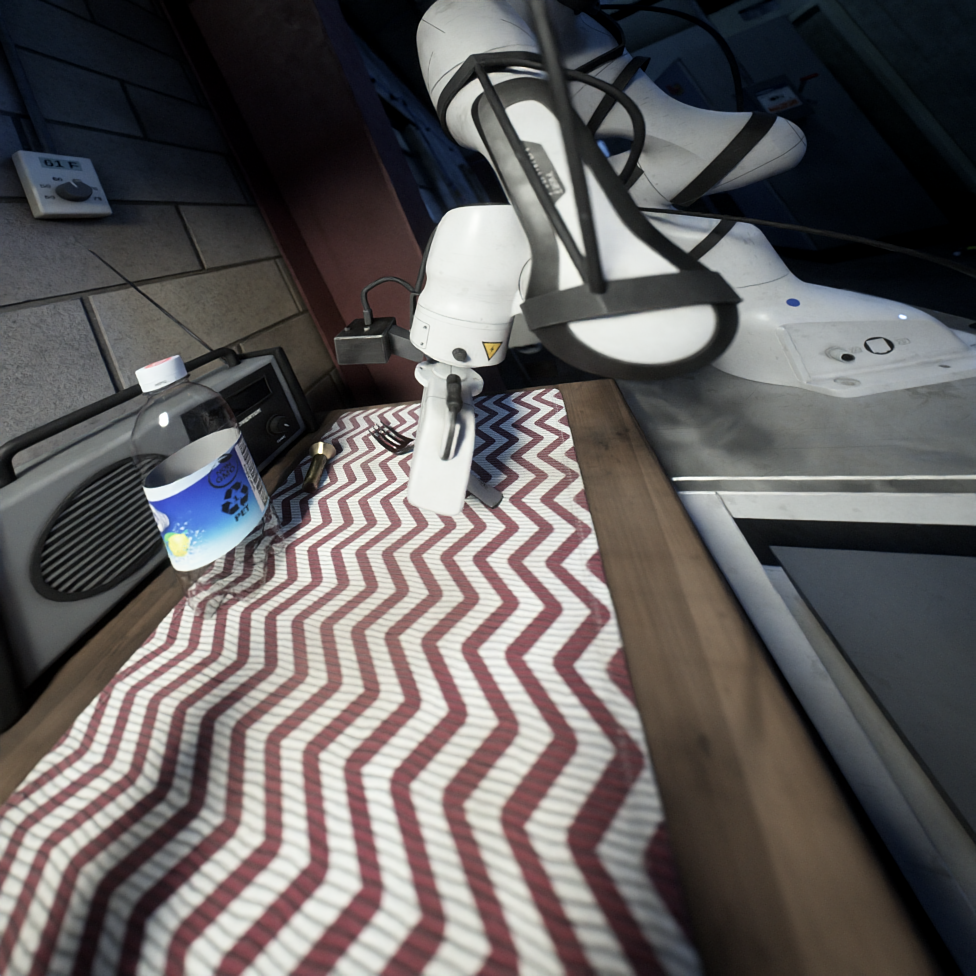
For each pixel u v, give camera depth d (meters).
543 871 0.105
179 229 0.676
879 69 1.855
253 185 0.919
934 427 0.267
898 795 0.250
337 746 0.147
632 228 0.174
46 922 0.124
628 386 0.440
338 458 0.368
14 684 0.204
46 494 0.252
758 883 0.095
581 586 0.178
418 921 0.104
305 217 0.979
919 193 1.882
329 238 0.952
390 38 4.836
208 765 0.154
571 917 0.097
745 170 0.351
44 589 0.230
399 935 0.102
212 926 0.113
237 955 0.107
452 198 3.359
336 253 0.946
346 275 0.938
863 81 1.995
